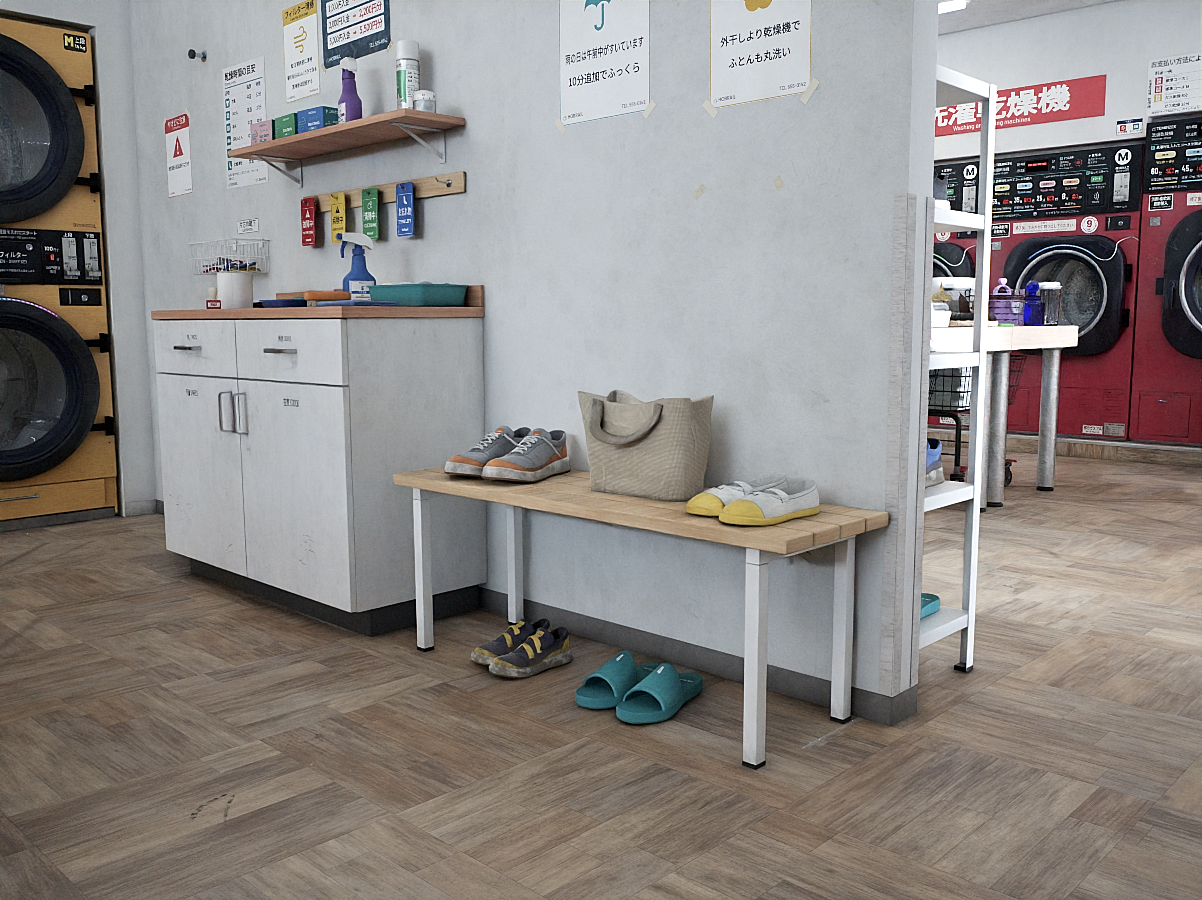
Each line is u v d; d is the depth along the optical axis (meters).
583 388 2.632
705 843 1.643
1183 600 3.038
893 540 2.070
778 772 1.900
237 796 1.809
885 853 1.608
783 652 2.284
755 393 2.270
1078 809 1.747
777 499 1.950
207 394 3.083
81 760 1.957
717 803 1.779
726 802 1.783
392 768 1.923
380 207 3.156
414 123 2.813
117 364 4.325
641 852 1.616
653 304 2.446
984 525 4.157
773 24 2.148
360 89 3.170
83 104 4.144
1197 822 1.697
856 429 2.107
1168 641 2.653
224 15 3.698
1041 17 6.200
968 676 2.404
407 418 2.721
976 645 2.632
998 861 1.581
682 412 2.125
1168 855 1.593
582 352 2.622
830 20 2.058
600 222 2.537
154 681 2.389
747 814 1.739
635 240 2.465
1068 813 1.733
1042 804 1.767
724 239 2.287
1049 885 1.513
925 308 2.062
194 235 4.012
